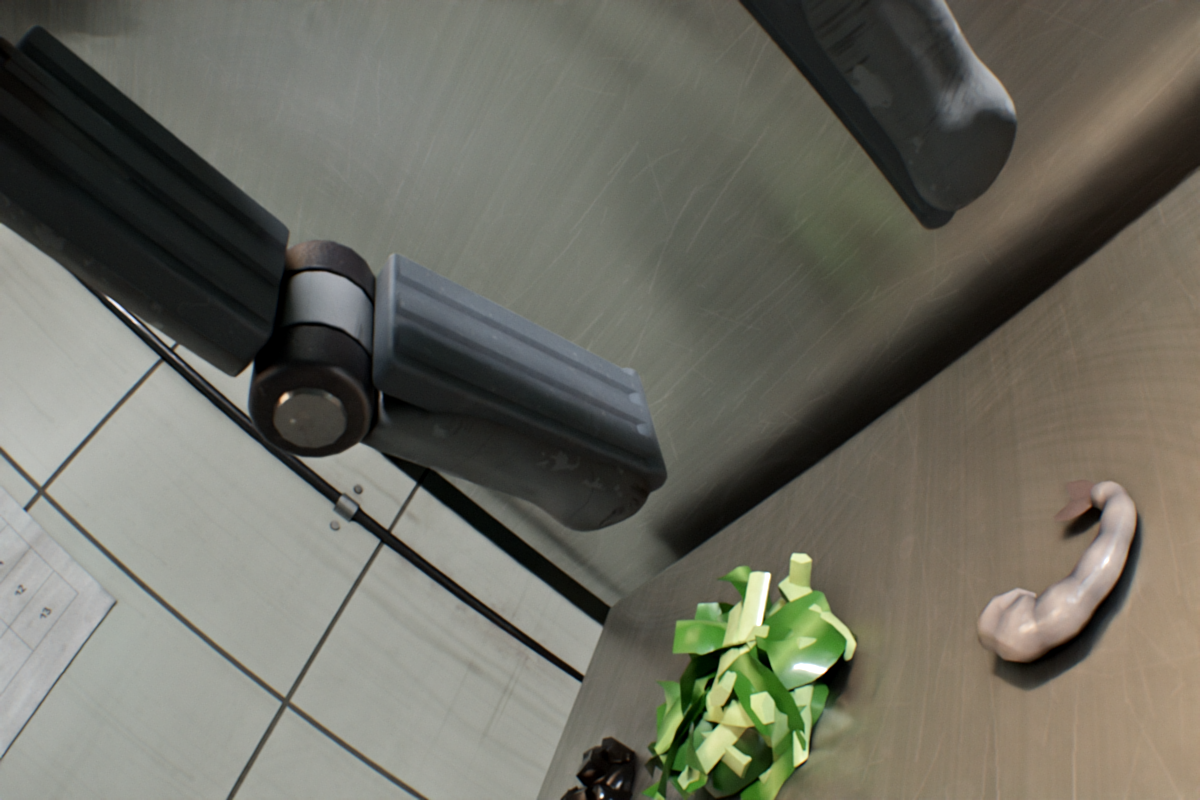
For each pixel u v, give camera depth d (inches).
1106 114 8.96
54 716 13.13
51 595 14.15
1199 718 4.45
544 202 13.45
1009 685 6.42
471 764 18.13
